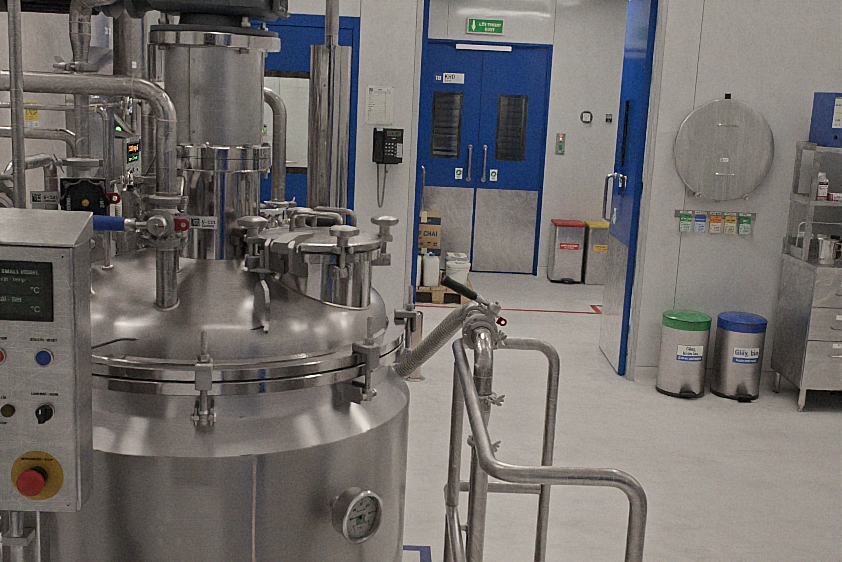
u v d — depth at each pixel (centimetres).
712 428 557.2
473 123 981.0
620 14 959.4
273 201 274.0
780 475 490.7
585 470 183.4
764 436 547.9
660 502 450.3
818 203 586.8
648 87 619.1
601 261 968.1
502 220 1000.3
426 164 987.5
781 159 619.1
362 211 618.0
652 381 642.2
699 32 602.7
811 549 409.6
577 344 733.3
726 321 609.9
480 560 204.1
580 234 962.4
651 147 615.1
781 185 622.2
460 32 958.4
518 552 394.0
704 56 605.6
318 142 277.6
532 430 539.2
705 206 623.5
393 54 600.1
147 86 176.0
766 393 630.8
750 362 608.4
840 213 626.7
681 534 417.8
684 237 626.9
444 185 992.0
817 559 400.7
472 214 998.5
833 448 533.8
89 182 178.1
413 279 638.4
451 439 267.1
